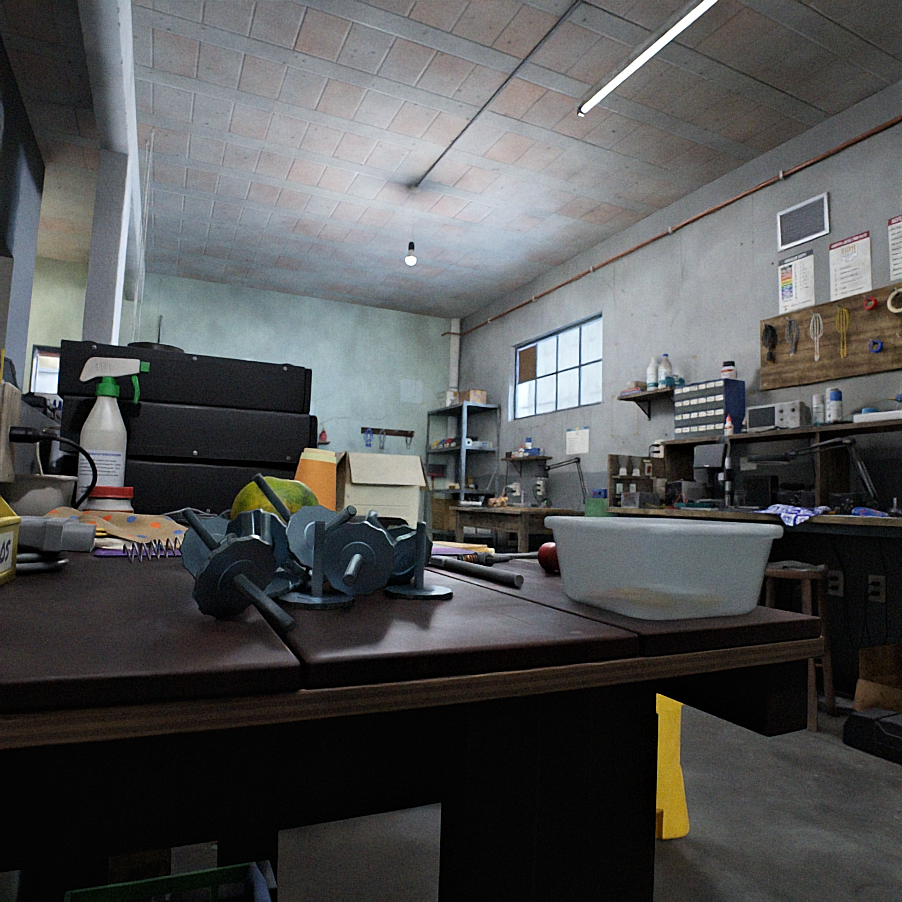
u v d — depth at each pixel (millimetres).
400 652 217
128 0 2461
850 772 2025
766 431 3086
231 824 270
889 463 2822
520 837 298
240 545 254
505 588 382
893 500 2795
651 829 331
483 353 6611
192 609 279
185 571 407
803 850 1549
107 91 2686
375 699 211
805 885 1399
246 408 1143
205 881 1044
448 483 6966
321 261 5502
